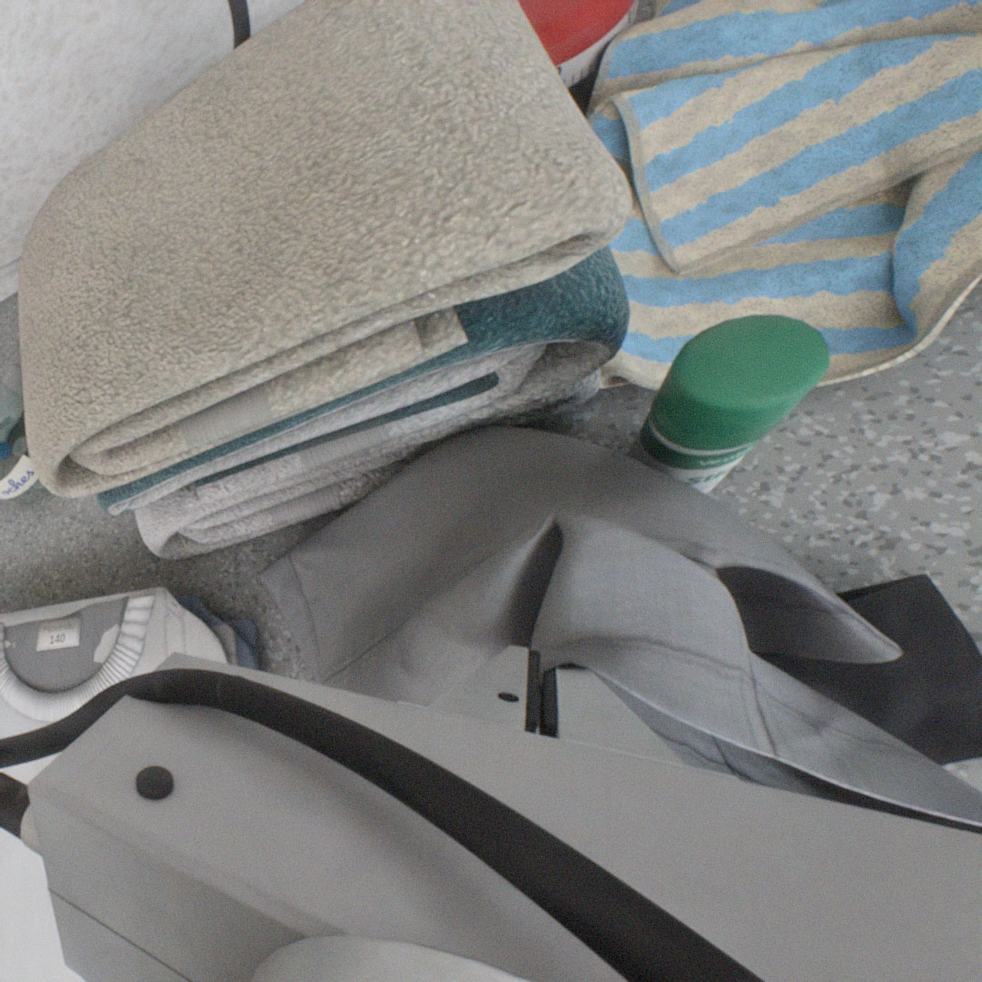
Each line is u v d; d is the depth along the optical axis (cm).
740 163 22.5
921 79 19.4
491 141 17.0
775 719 13.1
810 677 18.2
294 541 31.5
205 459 25.8
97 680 32.2
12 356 51.8
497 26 19.1
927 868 5.8
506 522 19.4
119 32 34.5
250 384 21.1
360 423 23.9
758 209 22.6
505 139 16.9
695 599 13.3
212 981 7.6
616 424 24.3
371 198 18.1
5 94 37.6
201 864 7.2
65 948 10.0
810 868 6.0
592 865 5.1
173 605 31.2
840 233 21.4
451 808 6.3
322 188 19.3
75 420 23.5
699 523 15.6
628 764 7.7
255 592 32.1
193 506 29.5
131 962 8.7
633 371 23.4
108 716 10.6
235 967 7.2
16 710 35.3
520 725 10.6
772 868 6.0
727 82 21.4
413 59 19.0
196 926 7.4
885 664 17.5
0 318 54.6
